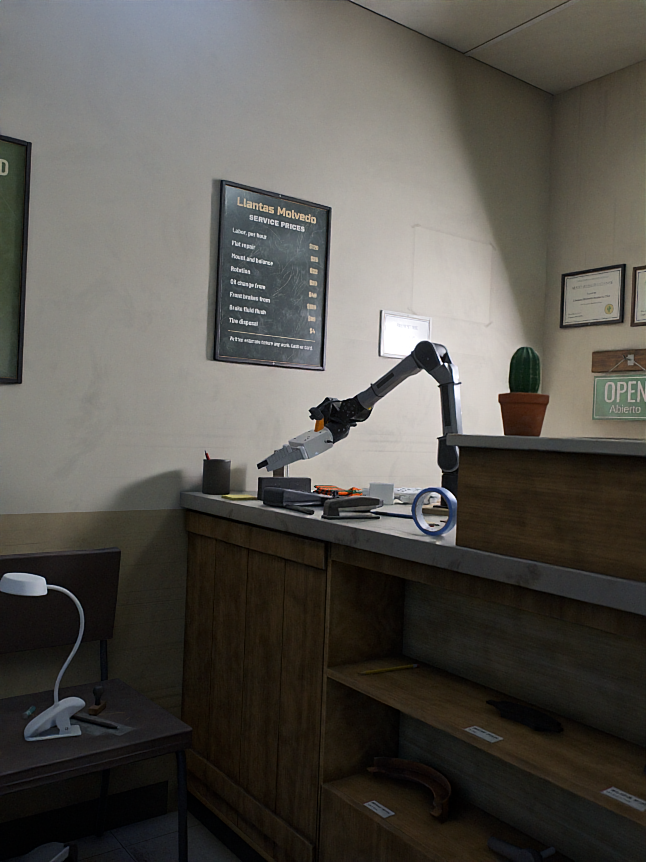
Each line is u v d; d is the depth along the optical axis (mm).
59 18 2030
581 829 1434
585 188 3100
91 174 2090
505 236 3087
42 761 1544
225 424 2352
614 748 1326
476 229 2987
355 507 1752
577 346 3106
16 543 1996
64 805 2086
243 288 2371
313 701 1747
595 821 1411
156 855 2045
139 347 2183
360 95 2633
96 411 2113
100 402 2119
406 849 1487
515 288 3130
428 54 2816
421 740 1781
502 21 2687
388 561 1556
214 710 2115
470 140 2956
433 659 1758
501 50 2887
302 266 2500
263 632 1927
